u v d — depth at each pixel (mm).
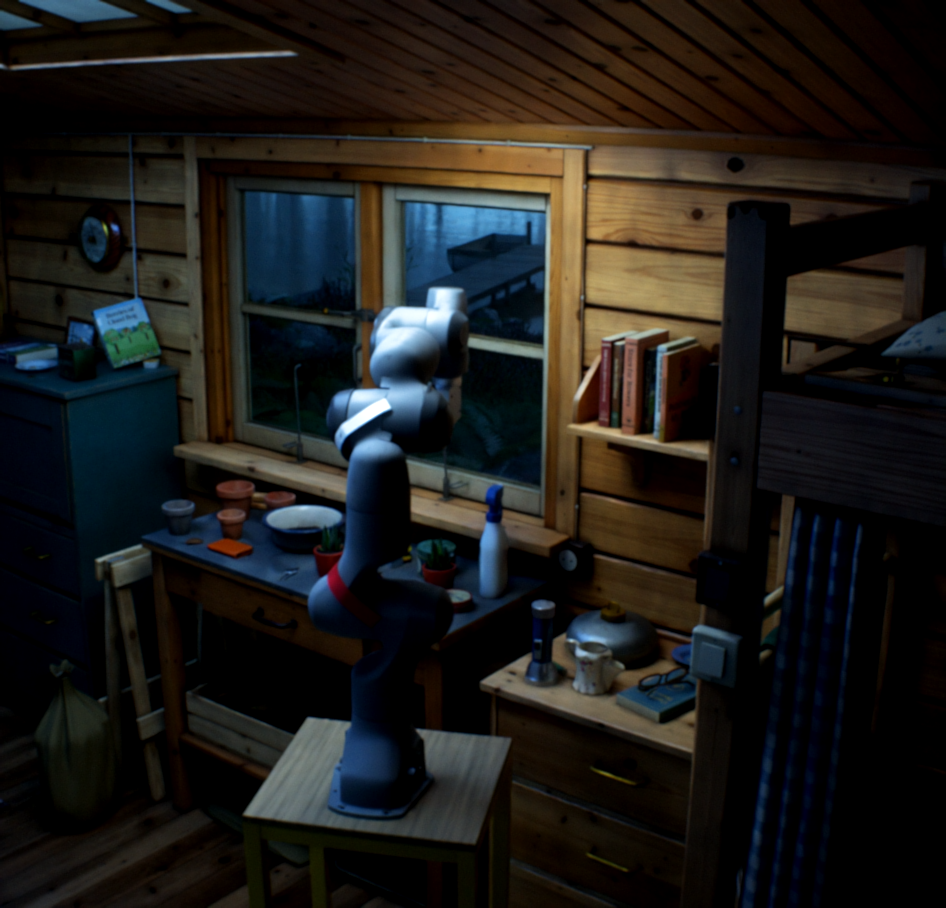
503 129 2853
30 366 3681
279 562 3107
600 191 2752
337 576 2217
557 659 2783
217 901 3064
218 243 3560
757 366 1788
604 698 2604
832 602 1799
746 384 1804
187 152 3507
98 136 3758
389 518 2163
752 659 1934
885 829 2342
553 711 2576
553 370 2927
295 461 3521
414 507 3164
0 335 3966
